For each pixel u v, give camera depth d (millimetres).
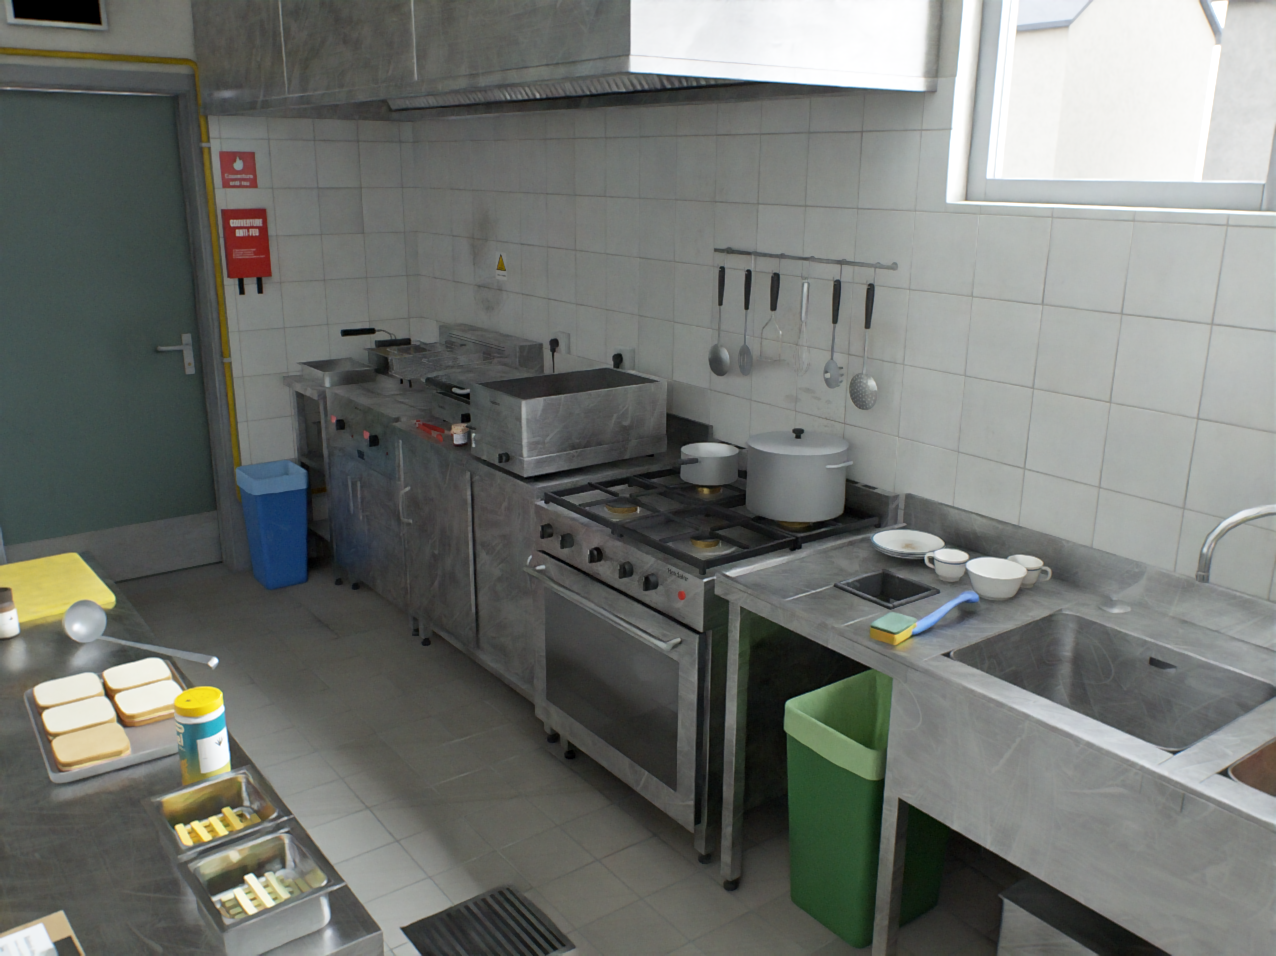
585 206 4108
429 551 4103
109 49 4344
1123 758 1866
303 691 3989
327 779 3422
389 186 5136
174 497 5036
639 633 2842
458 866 3004
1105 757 1893
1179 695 2325
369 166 5058
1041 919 2263
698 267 3642
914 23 2690
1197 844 1788
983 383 2813
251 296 4877
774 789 3057
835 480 3024
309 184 4916
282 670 4152
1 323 4473
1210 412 2362
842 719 2862
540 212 4364
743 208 3423
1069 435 2640
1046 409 2679
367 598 4842
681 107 3582
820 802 2689
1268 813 1731
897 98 2888
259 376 4978
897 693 2302
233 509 5043
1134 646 2393
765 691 2941
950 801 2198
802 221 3231
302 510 4911
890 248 2985
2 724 1952
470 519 3805
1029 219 2634
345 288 5122
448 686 4034
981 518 2857
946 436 2934
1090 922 2256
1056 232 2583
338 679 4083
